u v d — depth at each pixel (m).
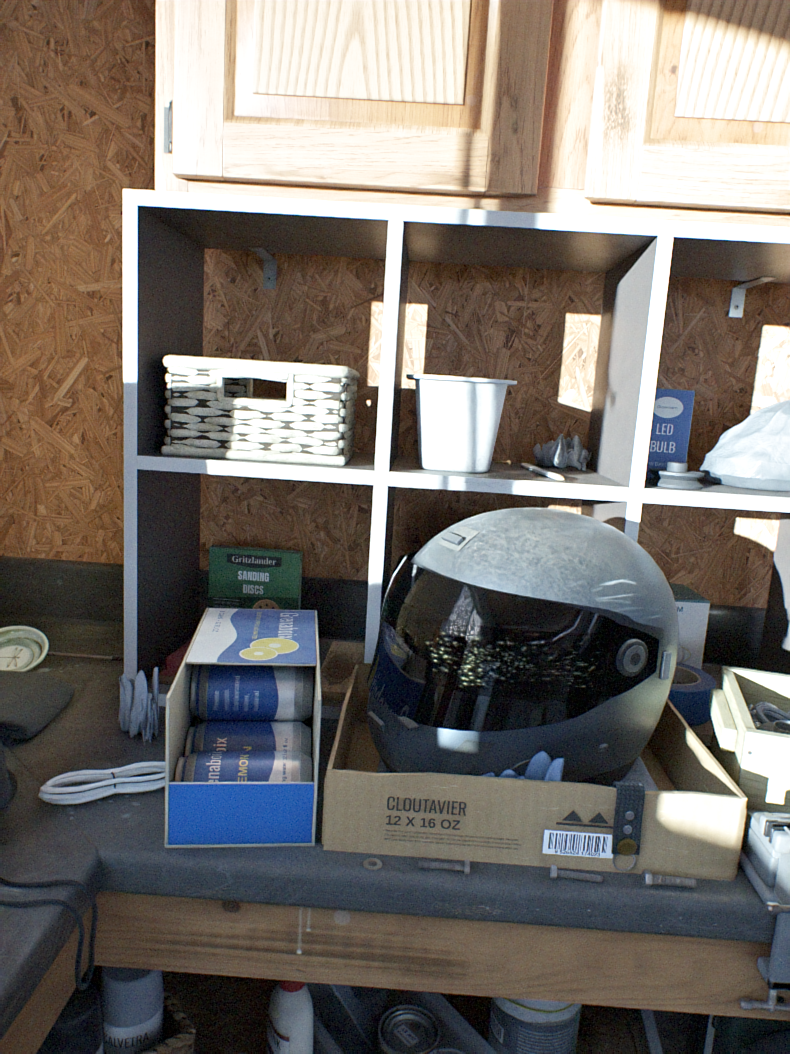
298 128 0.849
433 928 0.691
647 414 0.890
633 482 0.904
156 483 0.992
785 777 0.732
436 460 0.954
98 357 1.221
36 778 0.783
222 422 0.931
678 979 0.691
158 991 0.836
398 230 0.864
